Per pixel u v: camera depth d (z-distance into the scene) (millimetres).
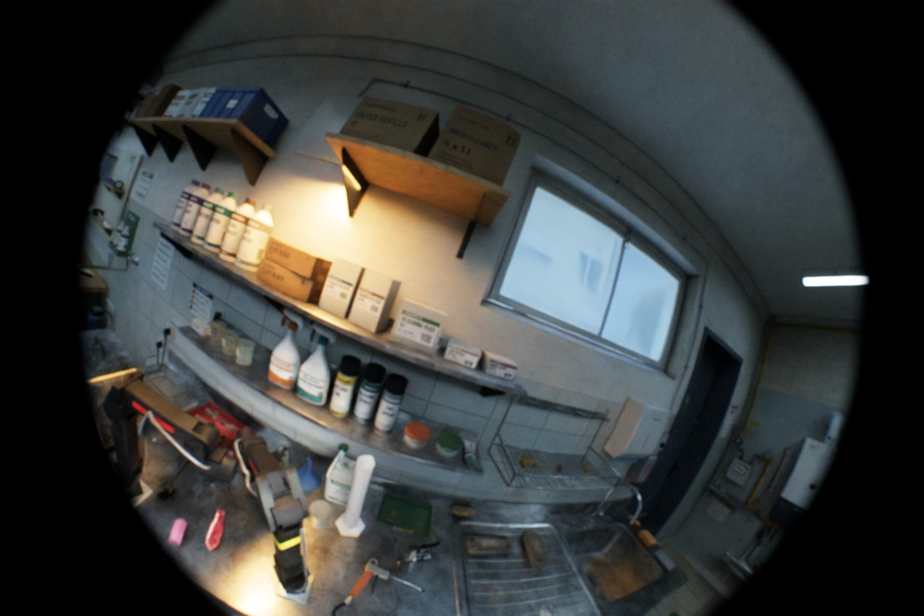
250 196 626
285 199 656
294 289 518
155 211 495
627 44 373
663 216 878
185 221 433
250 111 421
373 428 594
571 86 651
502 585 416
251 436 386
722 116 382
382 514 592
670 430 944
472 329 768
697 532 927
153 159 449
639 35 322
